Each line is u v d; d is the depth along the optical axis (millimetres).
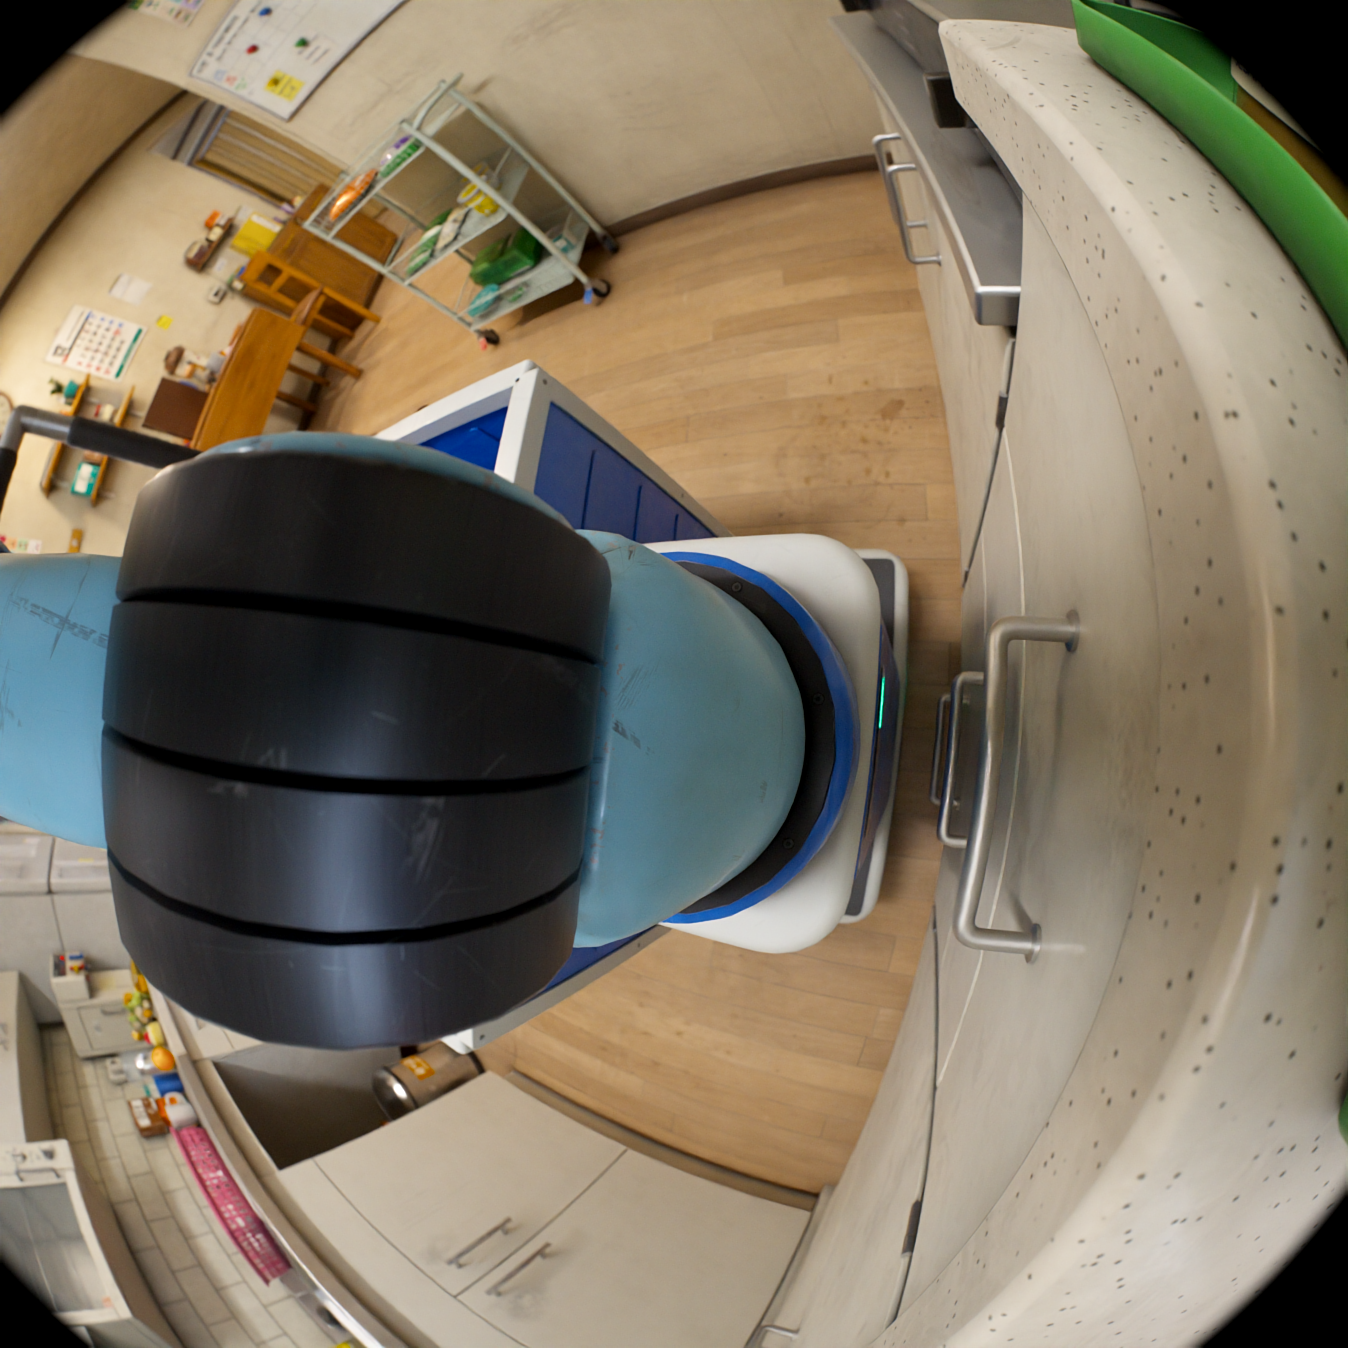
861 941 785
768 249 975
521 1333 319
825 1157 732
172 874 54
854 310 862
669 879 159
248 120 1330
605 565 112
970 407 388
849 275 867
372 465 64
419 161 852
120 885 56
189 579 56
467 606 76
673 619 159
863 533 848
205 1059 741
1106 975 81
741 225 1019
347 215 796
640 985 997
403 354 1852
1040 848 172
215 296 1612
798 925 257
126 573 59
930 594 782
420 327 1819
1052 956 125
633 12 407
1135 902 54
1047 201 53
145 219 992
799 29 407
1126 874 87
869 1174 338
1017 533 254
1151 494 55
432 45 438
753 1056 852
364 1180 593
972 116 63
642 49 527
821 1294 211
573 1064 1069
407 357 1822
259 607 59
